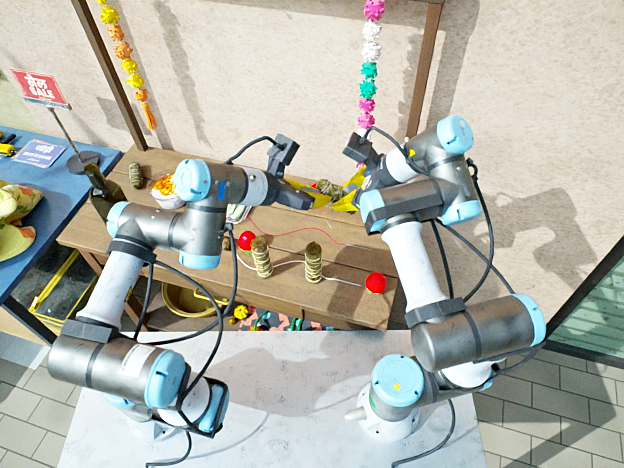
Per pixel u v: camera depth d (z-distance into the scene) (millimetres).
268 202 760
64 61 1282
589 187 1074
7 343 1885
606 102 904
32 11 1174
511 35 859
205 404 757
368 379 993
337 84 1064
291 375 1003
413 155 736
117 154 1471
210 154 1406
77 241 1193
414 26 902
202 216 664
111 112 1394
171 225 677
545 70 891
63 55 1265
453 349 591
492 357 622
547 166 1064
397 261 662
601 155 999
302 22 969
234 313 1629
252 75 1119
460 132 689
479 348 598
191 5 1019
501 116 999
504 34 862
